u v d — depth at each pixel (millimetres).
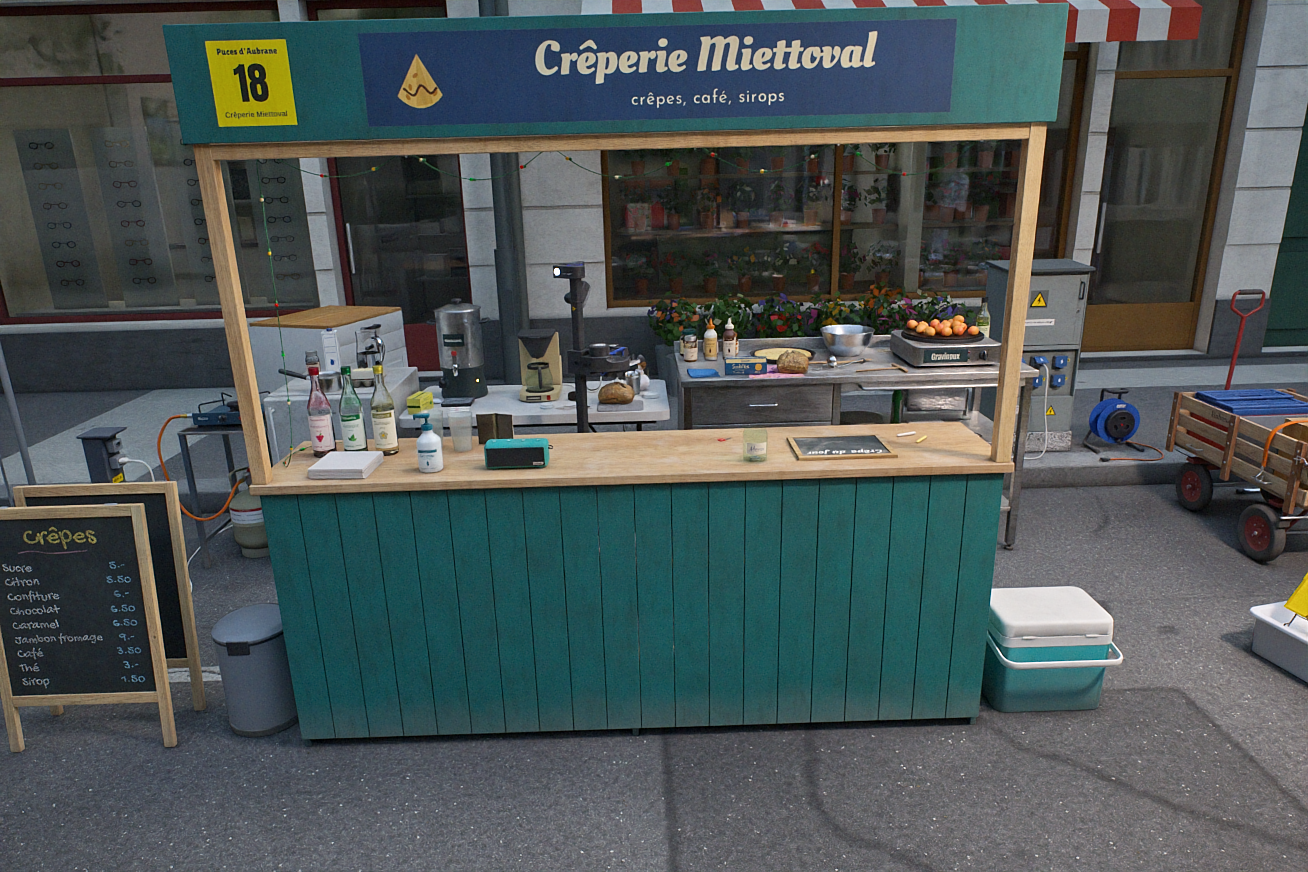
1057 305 4806
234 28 2119
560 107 2188
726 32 2142
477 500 2526
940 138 2242
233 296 2328
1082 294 4759
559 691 2727
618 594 2627
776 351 4222
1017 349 2414
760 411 3839
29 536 2672
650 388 4229
